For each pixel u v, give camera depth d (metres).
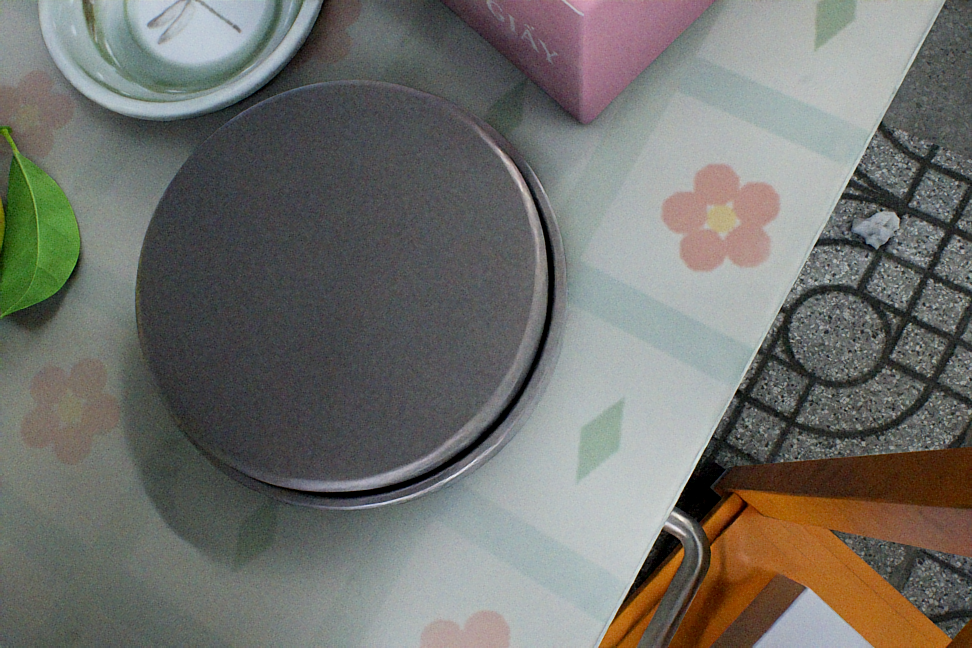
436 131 0.204
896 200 1.004
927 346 0.965
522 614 0.209
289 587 0.219
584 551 0.210
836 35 0.227
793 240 0.217
